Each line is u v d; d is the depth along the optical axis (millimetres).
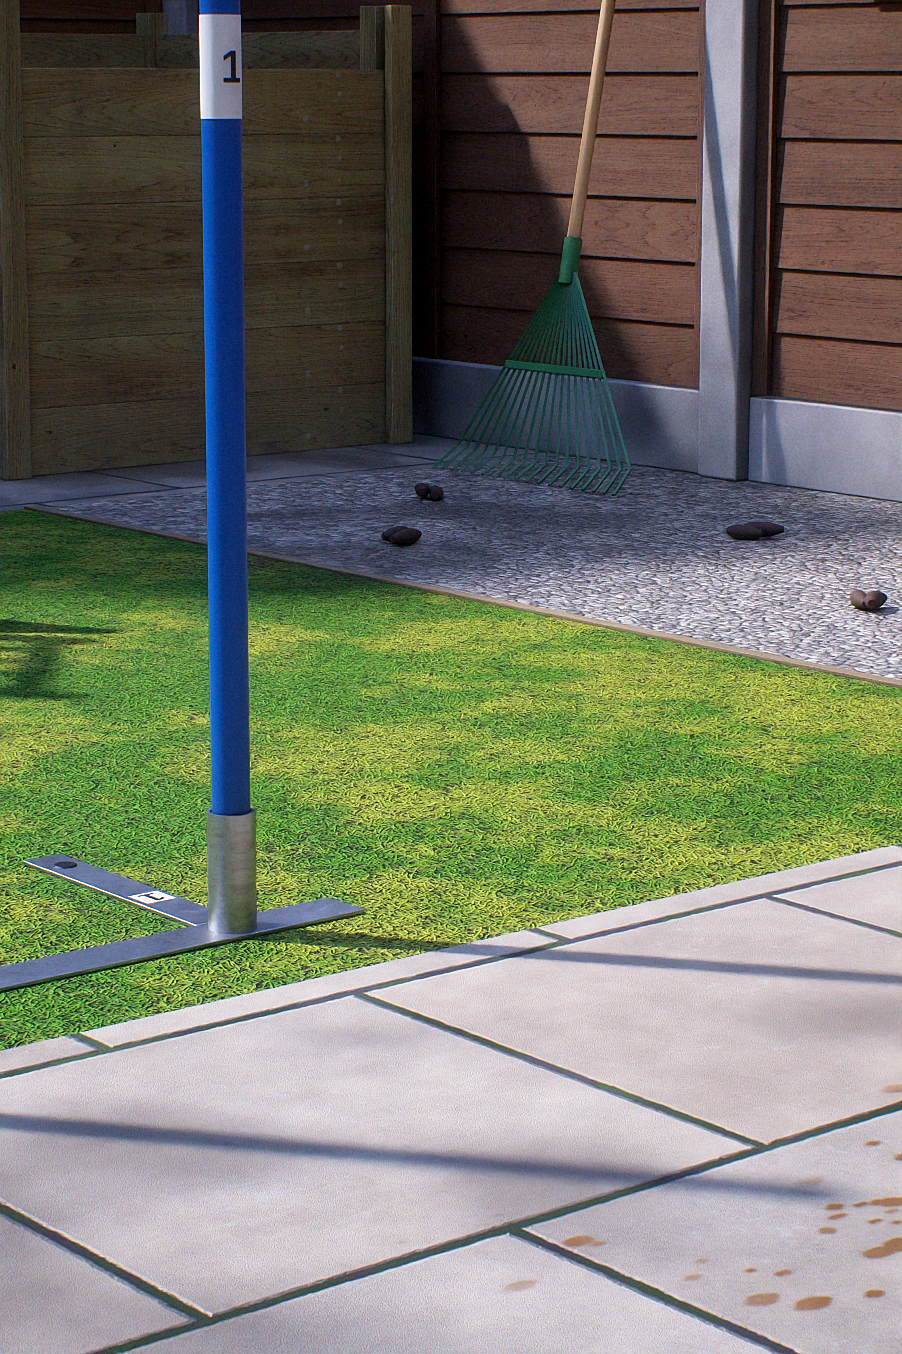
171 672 3611
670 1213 1883
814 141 5155
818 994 2336
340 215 5763
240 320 2400
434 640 3821
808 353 5225
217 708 2456
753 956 2438
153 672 3611
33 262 5348
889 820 2889
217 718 2458
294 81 5648
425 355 6021
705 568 4392
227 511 2422
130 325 5498
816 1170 1958
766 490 5236
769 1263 1803
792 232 5218
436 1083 2127
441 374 5990
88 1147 1998
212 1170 1956
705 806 2944
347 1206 1894
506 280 5821
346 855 2756
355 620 3963
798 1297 1753
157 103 5463
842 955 2441
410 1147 1999
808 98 5151
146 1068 2159
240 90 2370
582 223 5316
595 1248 1826
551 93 5656
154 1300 1747
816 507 5027
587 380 5265
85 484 5304
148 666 3648
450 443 5915
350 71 5727
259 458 5675
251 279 5654
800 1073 2150
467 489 5244
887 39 4996
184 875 2685
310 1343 1688
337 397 5824
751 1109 2074
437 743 3224
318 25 6183
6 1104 2082
